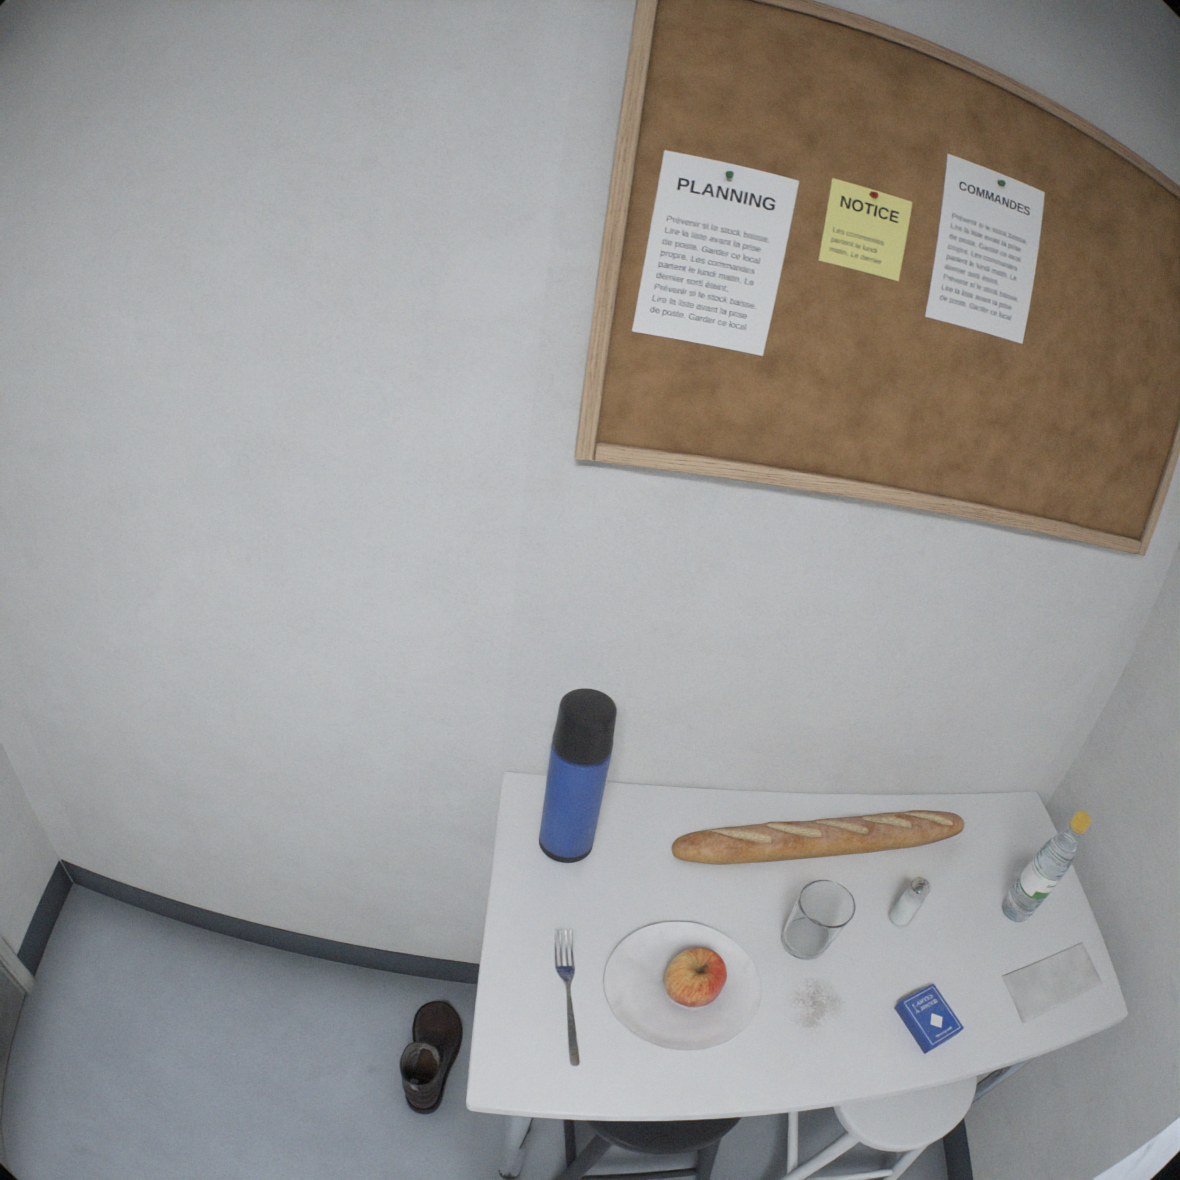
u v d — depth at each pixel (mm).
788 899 963
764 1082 705
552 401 843
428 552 945
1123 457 830
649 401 825
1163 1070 561
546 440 868
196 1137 966
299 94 642
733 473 860
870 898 968
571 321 795
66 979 1187
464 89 653
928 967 853
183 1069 1113
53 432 845
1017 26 542
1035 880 875
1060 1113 784
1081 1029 707
